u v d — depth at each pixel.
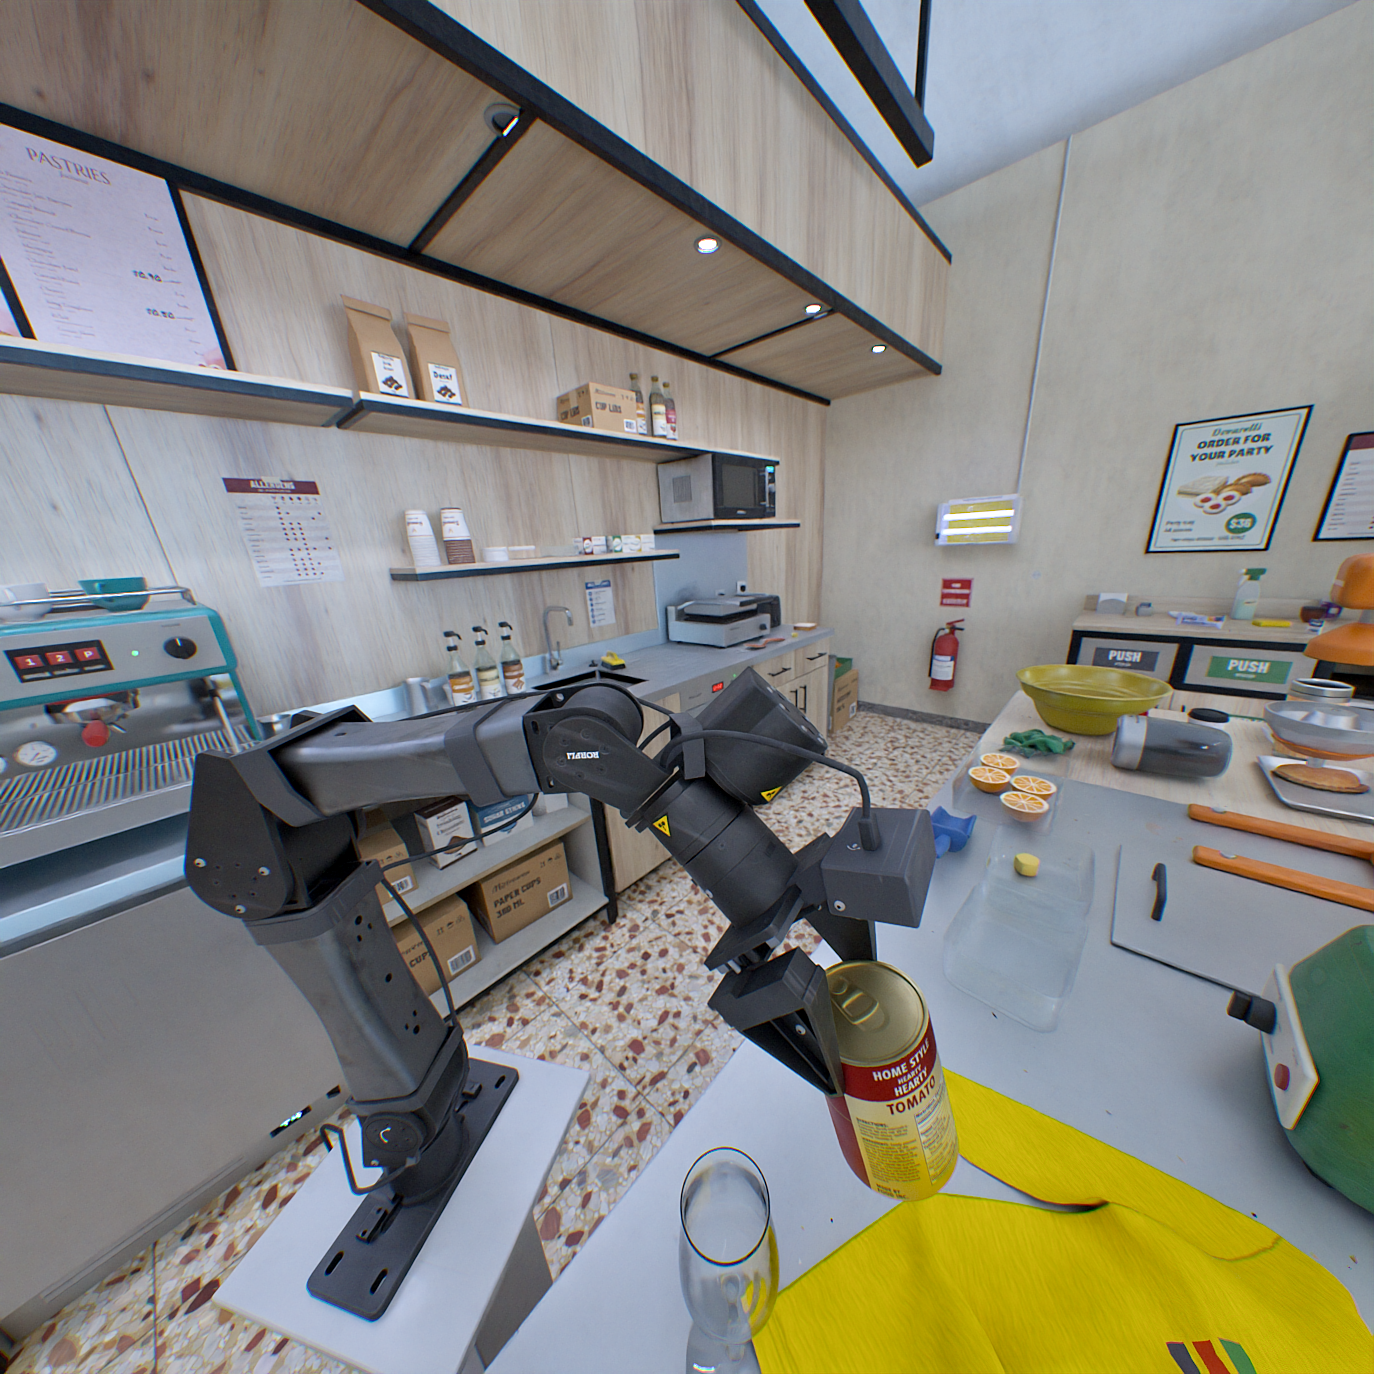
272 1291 0.395
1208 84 2.078
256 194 1.252
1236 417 2.275
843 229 1.958
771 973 0.267
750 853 0.302
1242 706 2.143
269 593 1.429
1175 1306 0.318
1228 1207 0.378
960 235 2.752
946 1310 0.322
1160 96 2.168
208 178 1.189
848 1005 0.320
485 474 1.825
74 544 1.154
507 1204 0.440
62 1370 0.902
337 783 0.297
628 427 1.954
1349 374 2.052
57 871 0.901
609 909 1.865
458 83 0.989
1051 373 2.665
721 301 1.950
